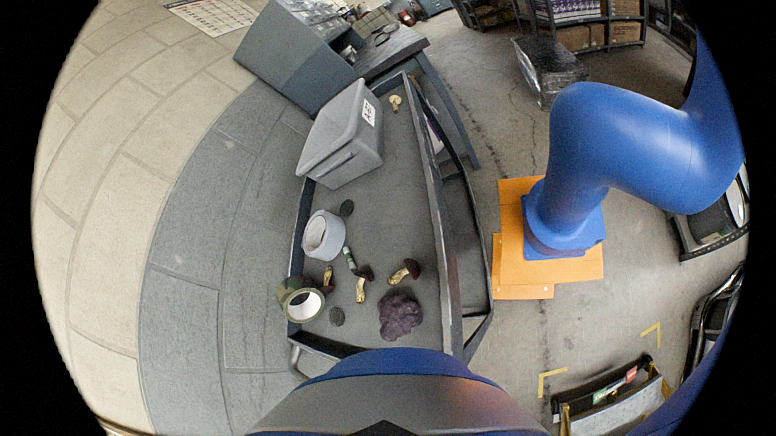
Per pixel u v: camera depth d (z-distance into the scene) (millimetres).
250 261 372
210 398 116
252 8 425
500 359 628
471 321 820
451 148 823
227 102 375
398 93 515
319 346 300
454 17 2592
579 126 67
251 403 183
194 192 273
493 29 1610
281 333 360
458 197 965
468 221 884
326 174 426
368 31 1291
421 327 233
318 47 446
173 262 192
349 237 389
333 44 954
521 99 1068
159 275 152
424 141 308
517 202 310
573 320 483
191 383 104
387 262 311
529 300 682
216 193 330
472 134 1254
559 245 184
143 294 104
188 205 254
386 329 208
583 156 74
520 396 449
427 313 237
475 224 857
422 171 340
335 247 378
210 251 283
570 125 74
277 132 556
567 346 441
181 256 213
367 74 573
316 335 341
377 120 454
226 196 355
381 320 226
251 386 213
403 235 313
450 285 205
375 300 295
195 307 204
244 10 375
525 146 965
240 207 389
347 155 366
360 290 299
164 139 194
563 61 566
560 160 101
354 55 808
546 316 589
